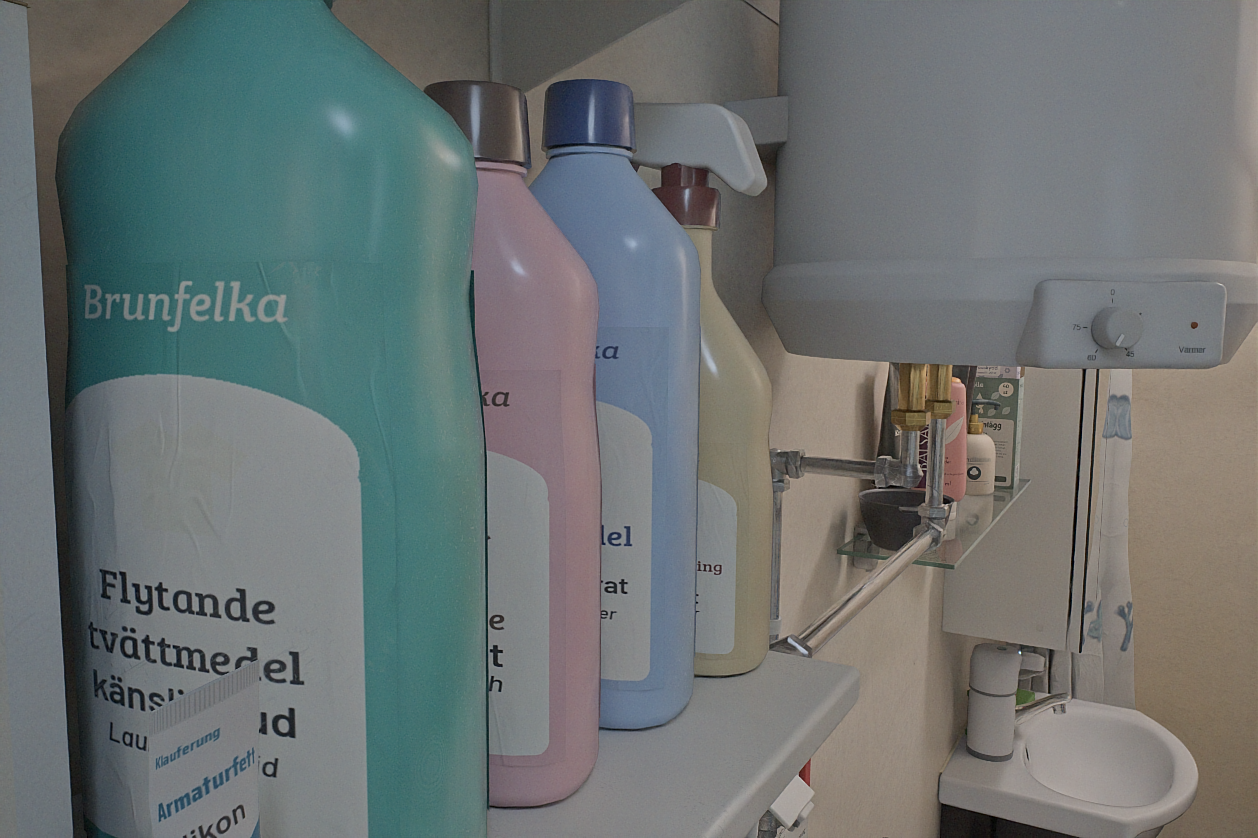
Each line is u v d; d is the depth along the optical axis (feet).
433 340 0.790
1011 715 5.804
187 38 0.773
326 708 0.762
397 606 0.769
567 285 1.008
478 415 0.861
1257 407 8.959
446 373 0.804
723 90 2.488
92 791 0.865
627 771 1.152
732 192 2.577
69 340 0.837
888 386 3.728
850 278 2.166
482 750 0.890
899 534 3.453
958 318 2.039
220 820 0.608
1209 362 1.974
